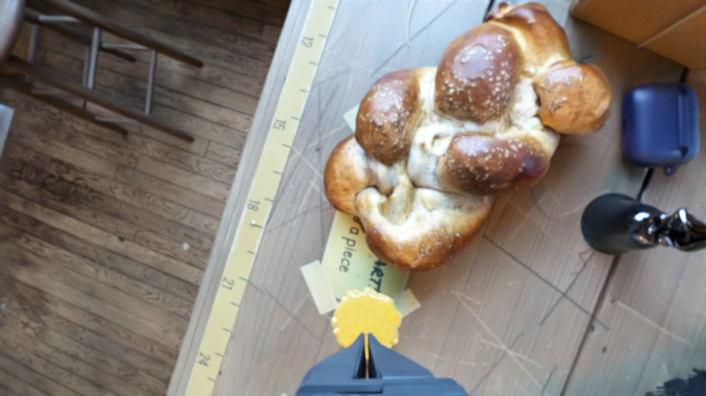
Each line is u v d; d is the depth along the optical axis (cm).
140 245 134.7
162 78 132.7
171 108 132.4
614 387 28.0
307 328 31.4
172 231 132.8
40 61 139.9
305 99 31.0
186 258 132.2
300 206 31.3
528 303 28.8
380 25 30.2
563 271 28.4
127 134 134.9
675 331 27.4
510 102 23.2
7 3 65.6
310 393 12.6
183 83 131.6
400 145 23.7
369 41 30.4
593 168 28.0
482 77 22.1
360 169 26.2
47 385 141.1
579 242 28.2
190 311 132.2
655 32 25.2
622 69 27.7
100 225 136.9
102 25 91.6
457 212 25.0
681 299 27.3
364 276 30.5
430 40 29.7
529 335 28.8
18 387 143.2
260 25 127.4
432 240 24.4
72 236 138.7
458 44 23.7
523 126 24.3
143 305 134.8
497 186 22.7
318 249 31.1
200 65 129.3
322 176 31.0
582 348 28.4
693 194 27.1
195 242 131.6
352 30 30.5
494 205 29.1
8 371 143.7
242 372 32.2
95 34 91.1
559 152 28.4
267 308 31.8
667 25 24.1
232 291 32.1
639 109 25.4
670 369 27.4
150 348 134.6
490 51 22.3
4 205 142.9
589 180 28.1
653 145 25.1
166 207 133.1
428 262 25.0
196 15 130.7
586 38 28.0
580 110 22.6
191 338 33.4
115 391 136.9
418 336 30.0
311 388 12.6
